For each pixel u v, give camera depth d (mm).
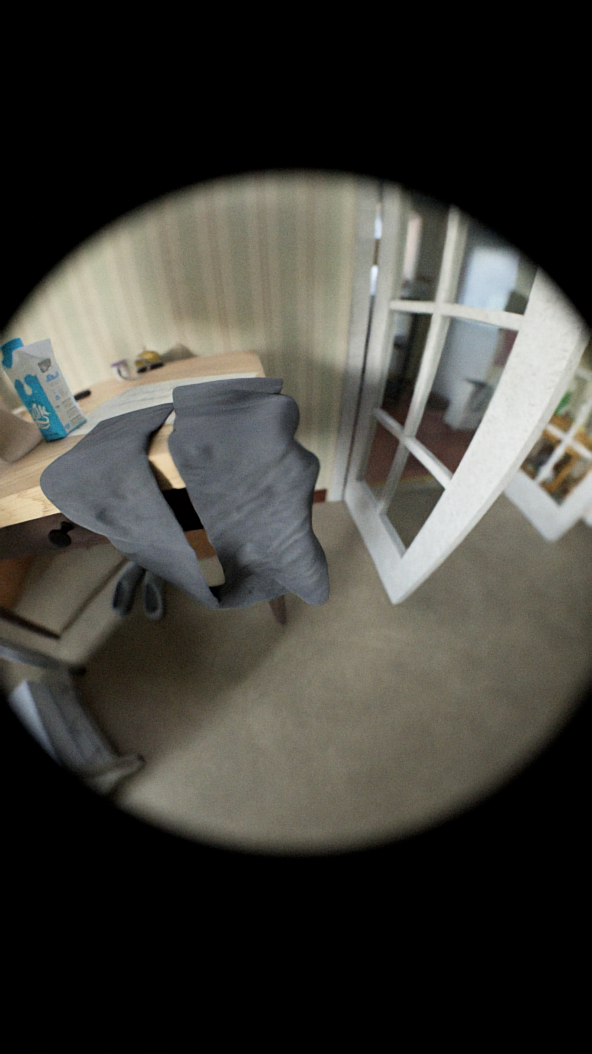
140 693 563
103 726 460
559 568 814
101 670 592
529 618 678
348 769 435
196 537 817
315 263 437
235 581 339
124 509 196
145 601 751
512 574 831
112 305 393
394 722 519
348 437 898
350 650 689
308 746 489
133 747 436
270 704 576
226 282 440
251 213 312
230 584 322
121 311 415
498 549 933
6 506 150
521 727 413
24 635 609
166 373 426
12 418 196
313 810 354
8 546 230
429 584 840
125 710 514
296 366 664
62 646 621
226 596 362
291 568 336
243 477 201
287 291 488
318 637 724
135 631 712
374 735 499
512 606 728
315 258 426
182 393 219
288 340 597
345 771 432
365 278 468
